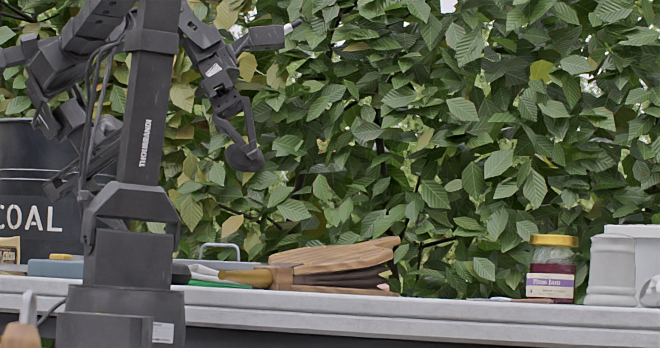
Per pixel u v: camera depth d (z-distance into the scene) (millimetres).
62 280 1814
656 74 2491
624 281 1612
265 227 2708
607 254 1616
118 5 1709
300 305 1691
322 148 14942
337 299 1675
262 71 3375
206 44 1977
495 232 2531
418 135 18659
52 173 2374
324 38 2773
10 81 2983
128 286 1587
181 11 1978
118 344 1410
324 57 2853
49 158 2374
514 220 2566
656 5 2927
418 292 2614
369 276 2091
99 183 2399
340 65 2754
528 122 3146
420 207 2623
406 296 2658
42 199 2375
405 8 2625
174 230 1623
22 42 1928
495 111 2621
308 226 2727
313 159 2880
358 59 2691
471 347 1653
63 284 1811
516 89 2996
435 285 2614
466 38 2551
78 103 1899
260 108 2785
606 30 2444
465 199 2628
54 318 1859
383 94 2642
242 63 2778
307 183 3185
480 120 2581
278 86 2712
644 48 2887
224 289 1730
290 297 1696
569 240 2199
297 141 2682
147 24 1582
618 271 1611
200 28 1980
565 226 2560
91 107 1585
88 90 1621
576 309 1571
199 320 1738
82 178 1588
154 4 1584
